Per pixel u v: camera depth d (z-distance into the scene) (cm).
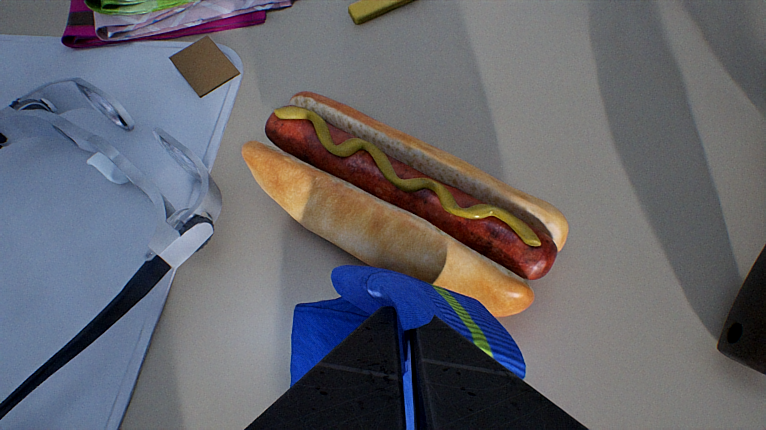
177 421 19.4
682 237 20.8
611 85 24.9
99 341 21.1
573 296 20.1
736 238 20.6
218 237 23.1
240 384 19.8
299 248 22.4
